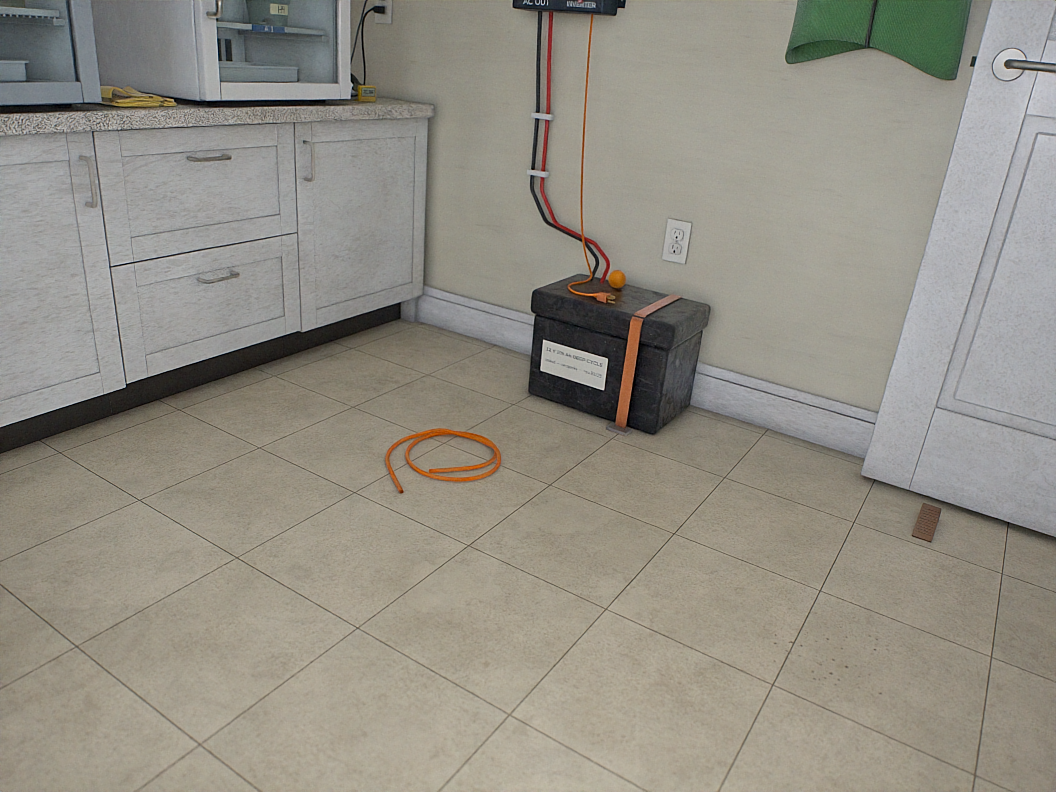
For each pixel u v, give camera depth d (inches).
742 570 59.74
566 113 85.90
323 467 68.74
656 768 42.15
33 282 61.43
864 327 75.77
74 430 70.94
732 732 44.89
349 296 92.85
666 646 51.22
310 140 80.88
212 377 83.11
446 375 90.09
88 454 67.27
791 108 73.16
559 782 40.83
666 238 83.92
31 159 58.44
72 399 66.93
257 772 39.75
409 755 41.62
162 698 43.58
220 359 83.33
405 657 48.35
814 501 70.36
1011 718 47.36
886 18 62.46
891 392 70.92
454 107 93.57
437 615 52.19
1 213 57.89
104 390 69.29
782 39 71.67
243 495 63.52
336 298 91.11
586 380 82.16
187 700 43.63
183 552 55.96
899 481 73.00
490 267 98.04
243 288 79.41
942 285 65.85
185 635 48.33
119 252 66.80
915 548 64.46
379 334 100.69
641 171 83.29
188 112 67.33
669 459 75.57
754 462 76.45
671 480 71.80
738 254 80.37
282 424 75.56
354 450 72.03
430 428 77.43
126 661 45.86
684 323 76.67
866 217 72.57
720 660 50.39
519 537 61.40
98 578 52.47
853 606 56.65
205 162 71.50
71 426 70.99
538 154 89.39
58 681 43.92
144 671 45.29
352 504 63.71
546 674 48.03
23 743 39.84
